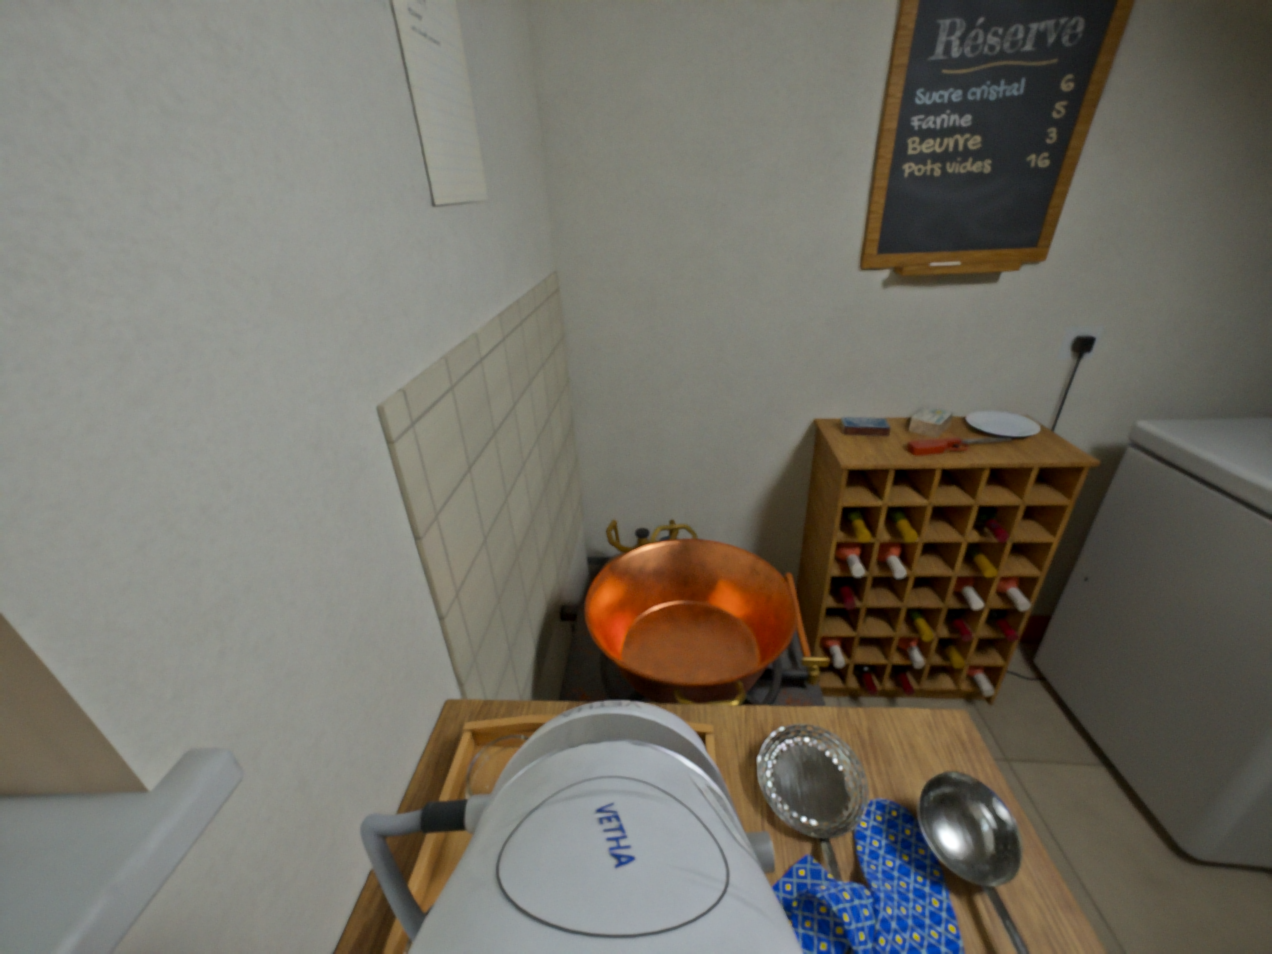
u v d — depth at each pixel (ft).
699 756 0.506
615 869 0.297
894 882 1.567
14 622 0.808
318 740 1.448
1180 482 3.941
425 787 1.893
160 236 1.026
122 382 0.952
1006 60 3.570
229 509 1.167
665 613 3.772
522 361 3.330
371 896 1.613
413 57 1.992
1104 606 4.624
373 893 1.619
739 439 5.026
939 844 1.652
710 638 3.546
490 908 0.283
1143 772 4.317
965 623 4.964
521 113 3.447
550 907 0.275
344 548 1.570
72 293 0.883
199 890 1.107
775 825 1.731
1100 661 4.683
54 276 0.860
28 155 0.837
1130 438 4.347
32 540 0.827
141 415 0.983
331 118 1.533
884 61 3.628
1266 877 4.028
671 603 3.849
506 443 3.004
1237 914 3.842
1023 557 4.664
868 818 1.726
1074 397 4.644
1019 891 1.559
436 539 2.112
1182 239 4.040
